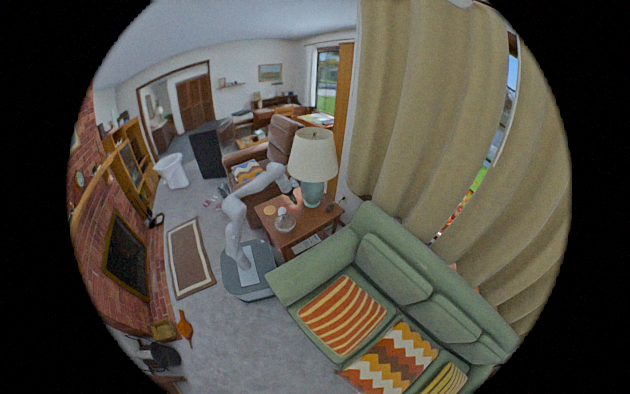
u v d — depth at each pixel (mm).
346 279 877
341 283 853
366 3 404
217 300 1040
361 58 687
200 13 471
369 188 1246
